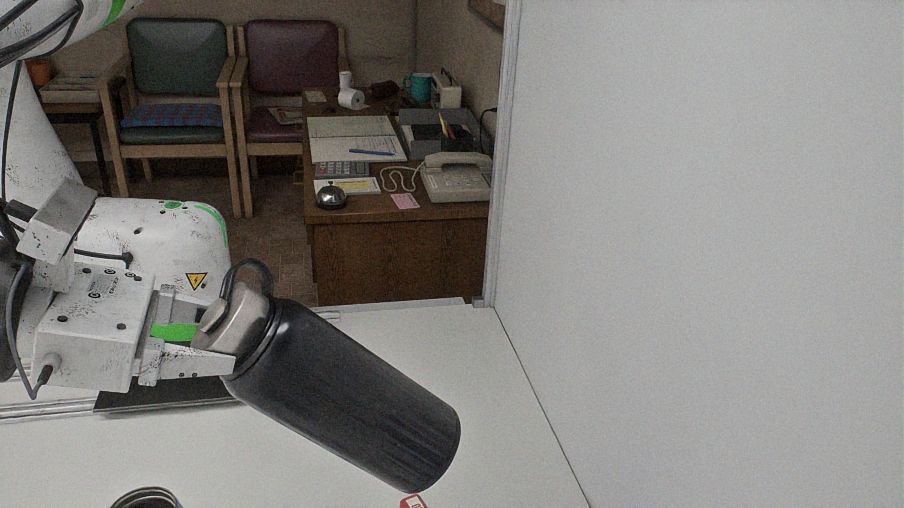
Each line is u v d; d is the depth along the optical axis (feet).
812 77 1.486
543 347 3.347
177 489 2.858
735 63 1.746
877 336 1.354
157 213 3.109
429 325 4.015
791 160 1.565
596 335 2.708
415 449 1.921
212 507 2.784
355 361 1.834
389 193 5.990
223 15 11.309
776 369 1.658
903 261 1.285
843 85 1.403
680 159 2.028
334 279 5.887
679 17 1.989
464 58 8.436
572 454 3.042
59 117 9.921
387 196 5.930
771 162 1.633
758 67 1.659
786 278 1.604
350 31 11.814
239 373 1.693
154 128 10.305
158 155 10.335
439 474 1.979
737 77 1.741
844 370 1.444
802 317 1.559
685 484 2.106
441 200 5.822
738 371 1.808
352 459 1.905
